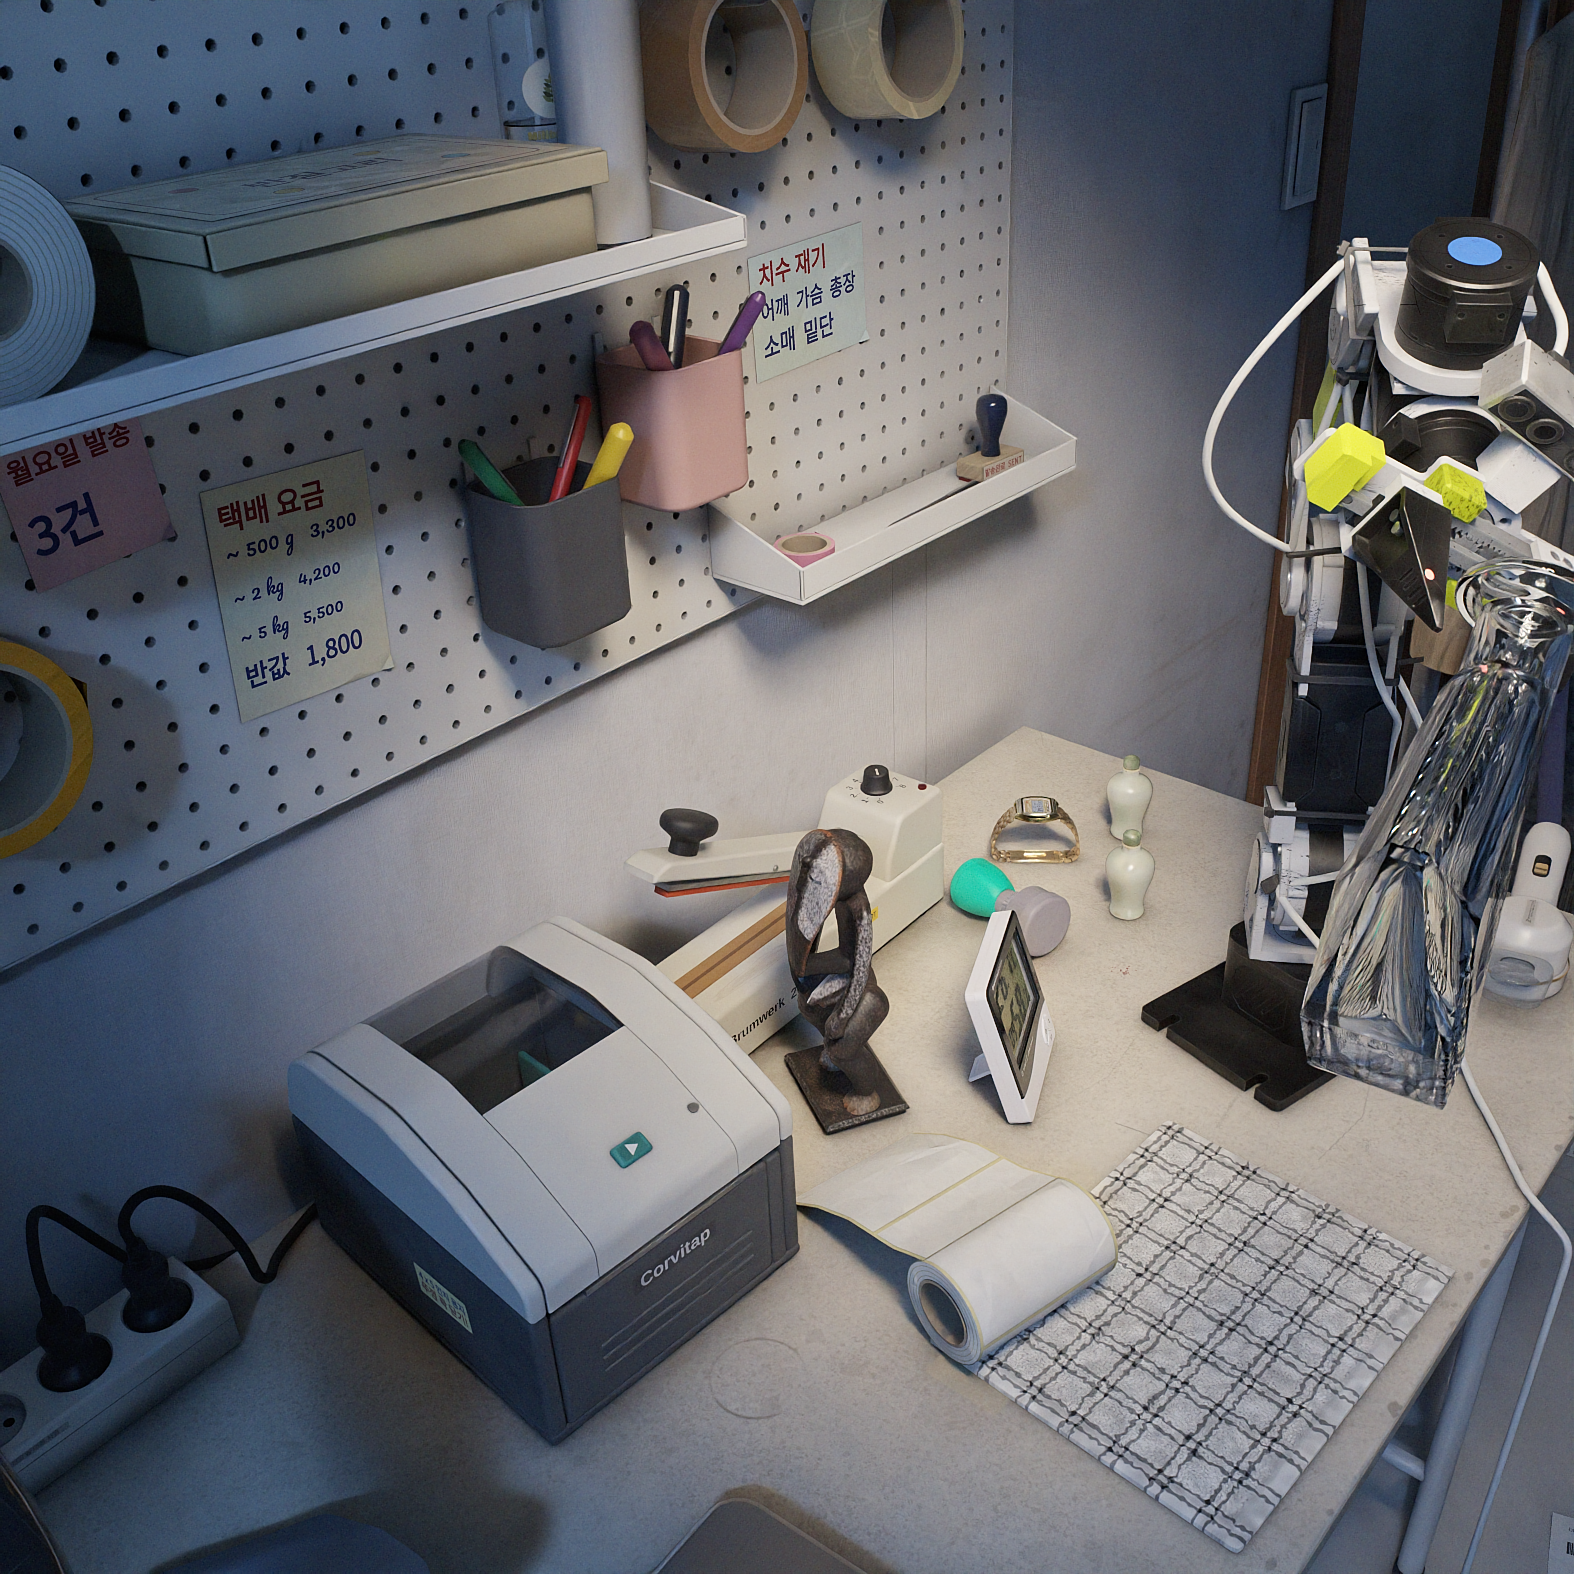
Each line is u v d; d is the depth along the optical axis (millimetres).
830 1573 731
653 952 1217
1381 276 758
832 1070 1068
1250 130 1533
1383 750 976
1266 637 1950
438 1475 816
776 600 1198
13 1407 823
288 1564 693
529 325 914
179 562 792
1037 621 1509
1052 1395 840
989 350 1275
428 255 669
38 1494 811
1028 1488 796
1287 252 1676
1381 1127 1012
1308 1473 795
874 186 1106
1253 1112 1030
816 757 1302
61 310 592
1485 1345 1310
